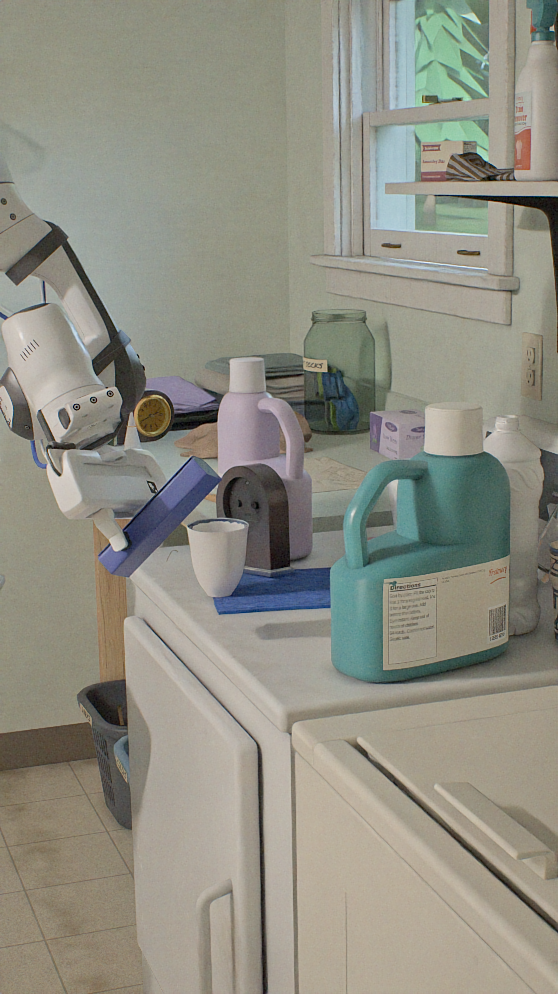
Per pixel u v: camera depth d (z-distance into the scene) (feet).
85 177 11.815
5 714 12.429
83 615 12.490
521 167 7.118
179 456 9.824
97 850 10.981
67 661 12.519
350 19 10.999
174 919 6.595
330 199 11.324
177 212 12.109
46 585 12.337
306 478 7.071
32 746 12.545
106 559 5.666
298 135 12.027
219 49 11.970
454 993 3.926
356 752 4.724
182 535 12.643
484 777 4.470
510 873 3.856
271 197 12.343
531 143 7.010
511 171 7.570
